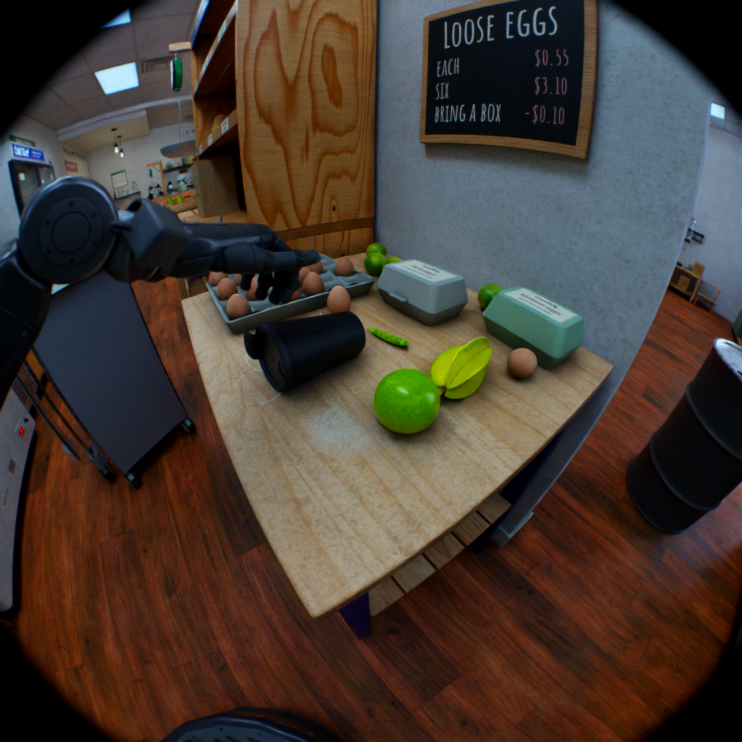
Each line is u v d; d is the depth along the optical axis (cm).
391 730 49.9
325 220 76.9
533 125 37.8
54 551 73.9
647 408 149.1
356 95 58.8
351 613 35.8
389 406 30.2
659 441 95.4
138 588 74.3
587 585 79.7
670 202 27.9
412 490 28.3
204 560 87.8
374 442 32.9
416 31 42.4
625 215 35.0
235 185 106.7
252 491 27.6
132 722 36.4
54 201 9.2
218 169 98.7
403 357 45.2
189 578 81.7
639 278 37.5
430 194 66.5
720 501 71.7
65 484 100.0
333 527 25.2
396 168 71.0
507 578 86.2
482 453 31.7
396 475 29.7
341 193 74.7
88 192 10.8
